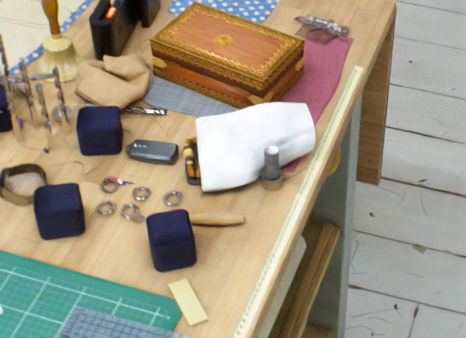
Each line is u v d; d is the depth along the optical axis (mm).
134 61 1502
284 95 1493
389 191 2620
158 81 1517
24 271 1225
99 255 1253
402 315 2310
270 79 1427
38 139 1415
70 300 1193
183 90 1502
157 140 1419
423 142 2768
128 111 1461
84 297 1197
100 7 1532
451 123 2832
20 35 1596
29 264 1234
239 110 1470
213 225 1298
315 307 2086
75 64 1520
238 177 1331
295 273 1807
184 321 1178
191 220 1288
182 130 1437
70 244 1265
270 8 1671
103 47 1524
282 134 1351
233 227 1296
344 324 2192
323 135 1435
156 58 1498
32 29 1610
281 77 1462
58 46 1494
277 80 1453
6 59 1432
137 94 1465
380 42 1629
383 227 2521
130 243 1270
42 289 1204
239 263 1249
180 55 1464
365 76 1557
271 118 1352
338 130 1445
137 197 1324
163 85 1510
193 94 1495
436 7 3272
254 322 1180
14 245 1261
